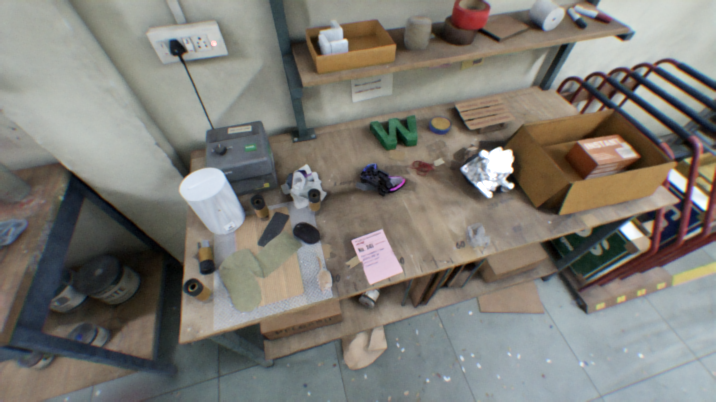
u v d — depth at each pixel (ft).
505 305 5.220
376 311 4.681
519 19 3.389
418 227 3.152
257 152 3.095
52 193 3.182
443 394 4.479
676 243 4.009
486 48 3.016
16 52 2.399
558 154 3.762
